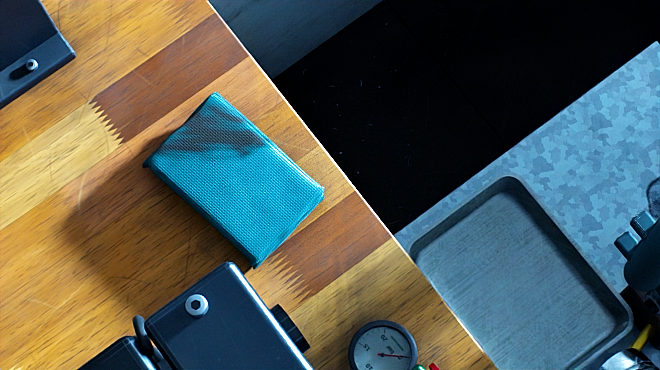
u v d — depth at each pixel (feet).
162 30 3.097
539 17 6.029
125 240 2.967
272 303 2.920
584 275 4.666
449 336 2.889
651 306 3.959
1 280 2.950
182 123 3.036
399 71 5.979
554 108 5.913
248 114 3.037
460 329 2.893
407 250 4.603
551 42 5.996
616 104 4.876
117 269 2.950
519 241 4.748
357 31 6.035
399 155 5.875
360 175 5.855
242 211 2.896
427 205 5.811
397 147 5.885
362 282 2.926
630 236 3.797
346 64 5.995
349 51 6.011
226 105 2.963
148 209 2.984
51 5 3.122
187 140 2.945
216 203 2.901
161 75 3.068
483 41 6.006
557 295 4.692
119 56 3.083
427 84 5.959
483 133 5.891
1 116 3.052
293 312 2.913
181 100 3.050
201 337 1.630
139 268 2.949
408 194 5.826
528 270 4.719
